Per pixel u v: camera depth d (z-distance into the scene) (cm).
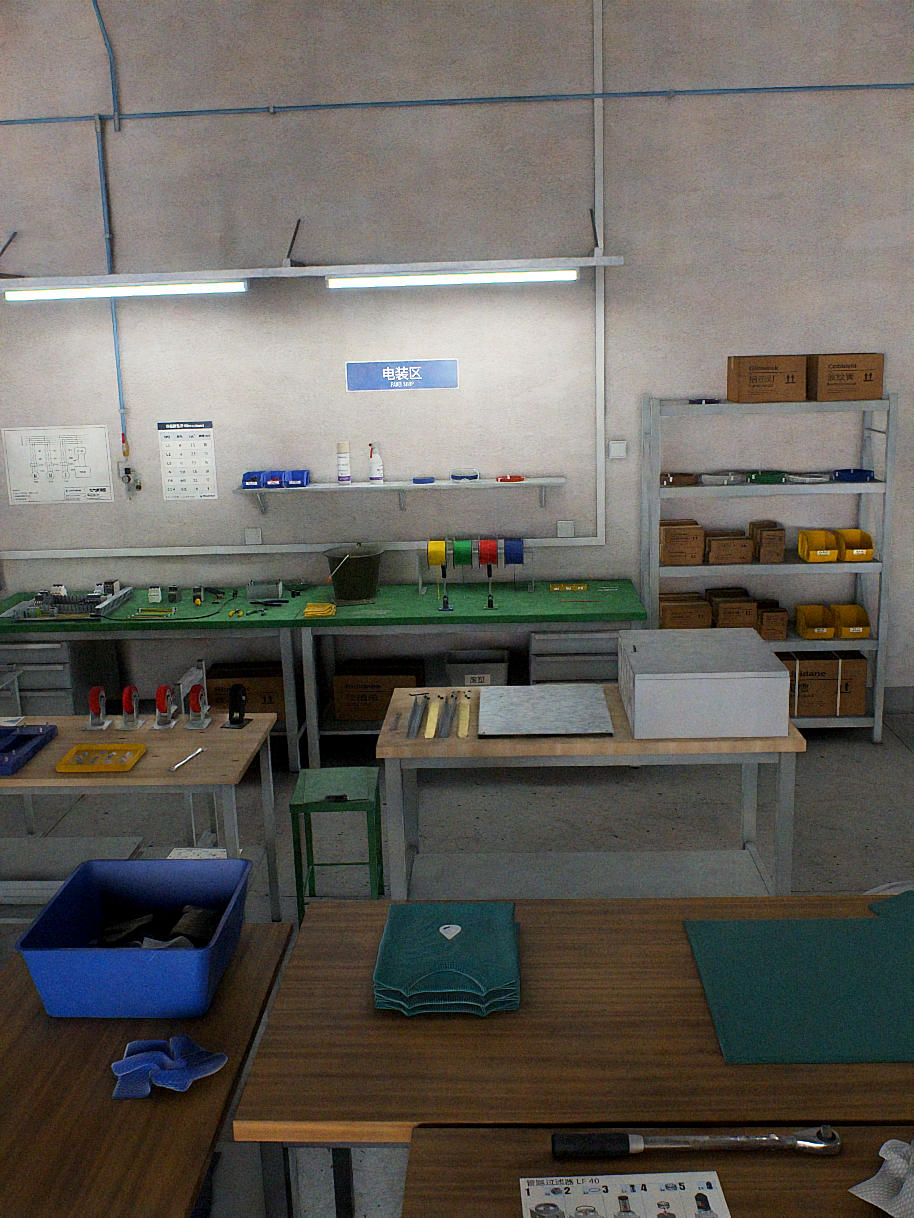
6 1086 215.2
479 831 520.6
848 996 226.2
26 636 588.4
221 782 369.2
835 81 587.0
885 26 580.2
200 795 572.4
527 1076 205.8
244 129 604.4
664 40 586.3
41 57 600.5
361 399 632.8
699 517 639.1
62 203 616.5
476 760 395.1
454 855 454.5
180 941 247.0
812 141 593.8
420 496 643.1
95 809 558.6
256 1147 279.0
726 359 619.9
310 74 597.0
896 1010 220.9
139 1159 194.7
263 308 624.3
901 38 581.1
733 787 561.2
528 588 628.6
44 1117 206.1
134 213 616.1
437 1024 222.5
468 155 602.6
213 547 652.6
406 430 635.4
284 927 272.1
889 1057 206.6
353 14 589.8
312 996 233.5
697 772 581.9
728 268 609.5
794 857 484.4
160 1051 220.4
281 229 614.8
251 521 650.2
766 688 385.8
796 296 611.2
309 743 593.5
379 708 618.7
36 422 643.0
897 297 609.0
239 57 596.6
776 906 263.8
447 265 570.0
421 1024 222.7
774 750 386.2
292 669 585.4
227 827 375.5
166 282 576.0
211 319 626.7
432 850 502.8
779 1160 182.4
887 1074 202.6
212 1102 209.2
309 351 628.3
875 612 646.6
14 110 606.9
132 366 634.0
